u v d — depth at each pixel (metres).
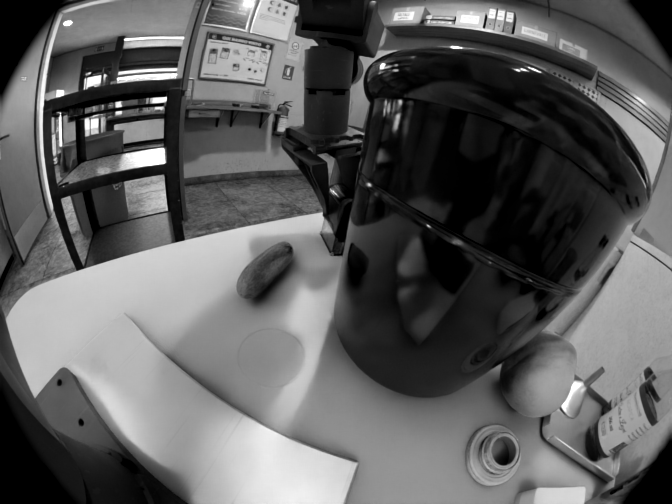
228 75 1.733
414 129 0.073
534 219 0.054
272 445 0.091
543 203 0.051
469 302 0.079
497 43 1.176
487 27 1.052
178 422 0.080
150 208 1.552
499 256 0.066
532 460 0.085
